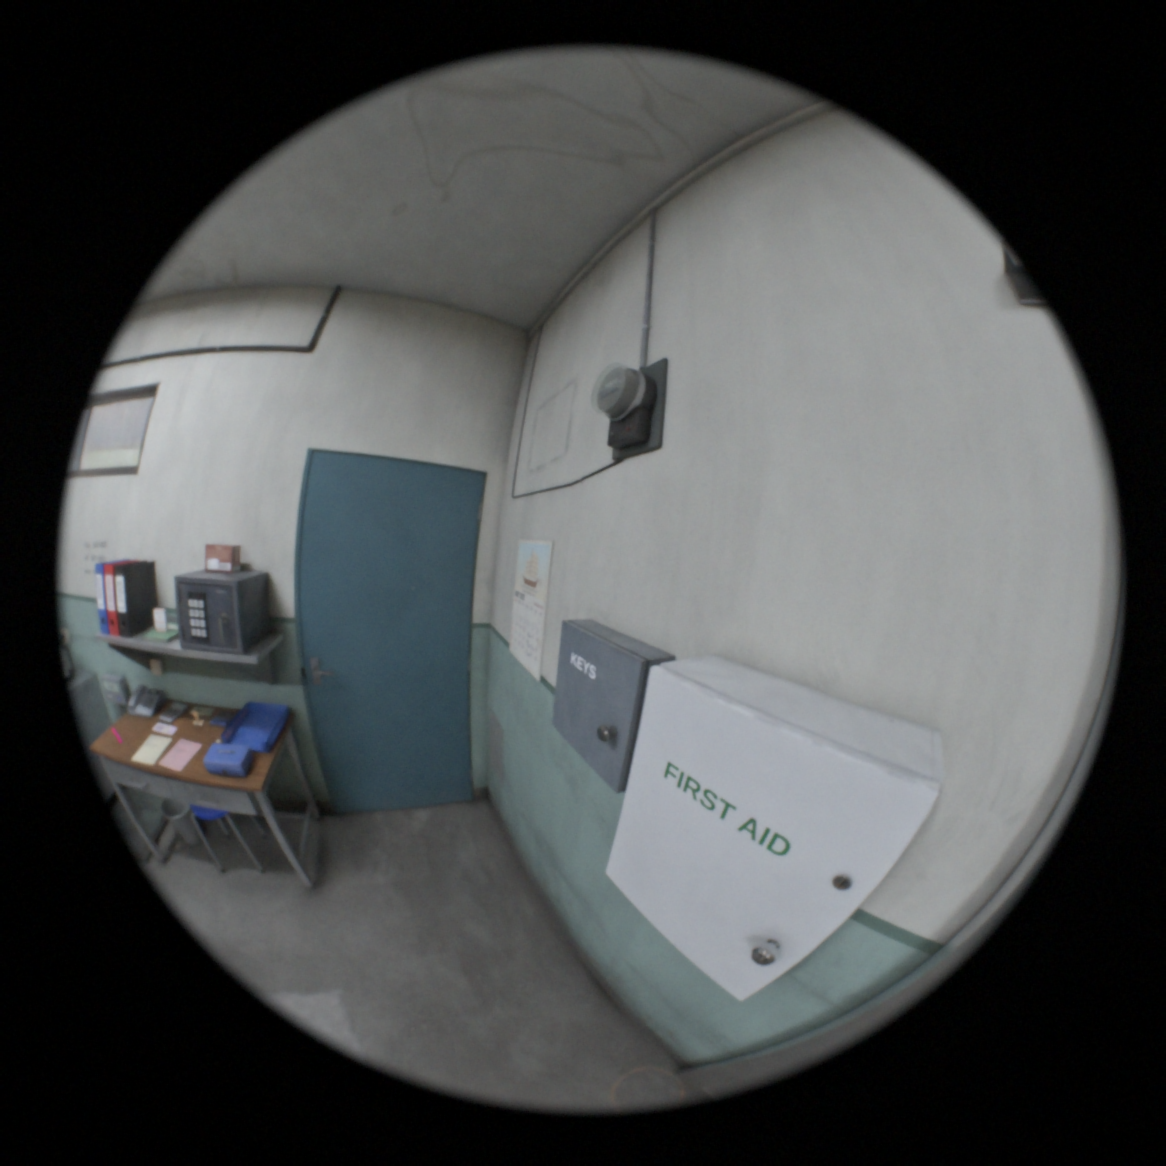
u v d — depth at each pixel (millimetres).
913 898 119
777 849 211
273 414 866
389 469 1257
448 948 650
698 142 287
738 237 381
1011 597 132
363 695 1297
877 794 151
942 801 153
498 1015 379
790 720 254
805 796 206
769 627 405
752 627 429
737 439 457
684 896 287
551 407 1125
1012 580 131
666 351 595
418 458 1326
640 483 665
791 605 379
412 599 1407
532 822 1105
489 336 1383
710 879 264
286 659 1055
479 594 1599
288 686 1061
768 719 260
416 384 1242
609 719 572
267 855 644
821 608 341
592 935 676
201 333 433
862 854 140
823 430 332
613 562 735
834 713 262
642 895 351
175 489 588
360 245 633
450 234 721
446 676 1545
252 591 823
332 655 1197
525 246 845
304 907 514
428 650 1478
